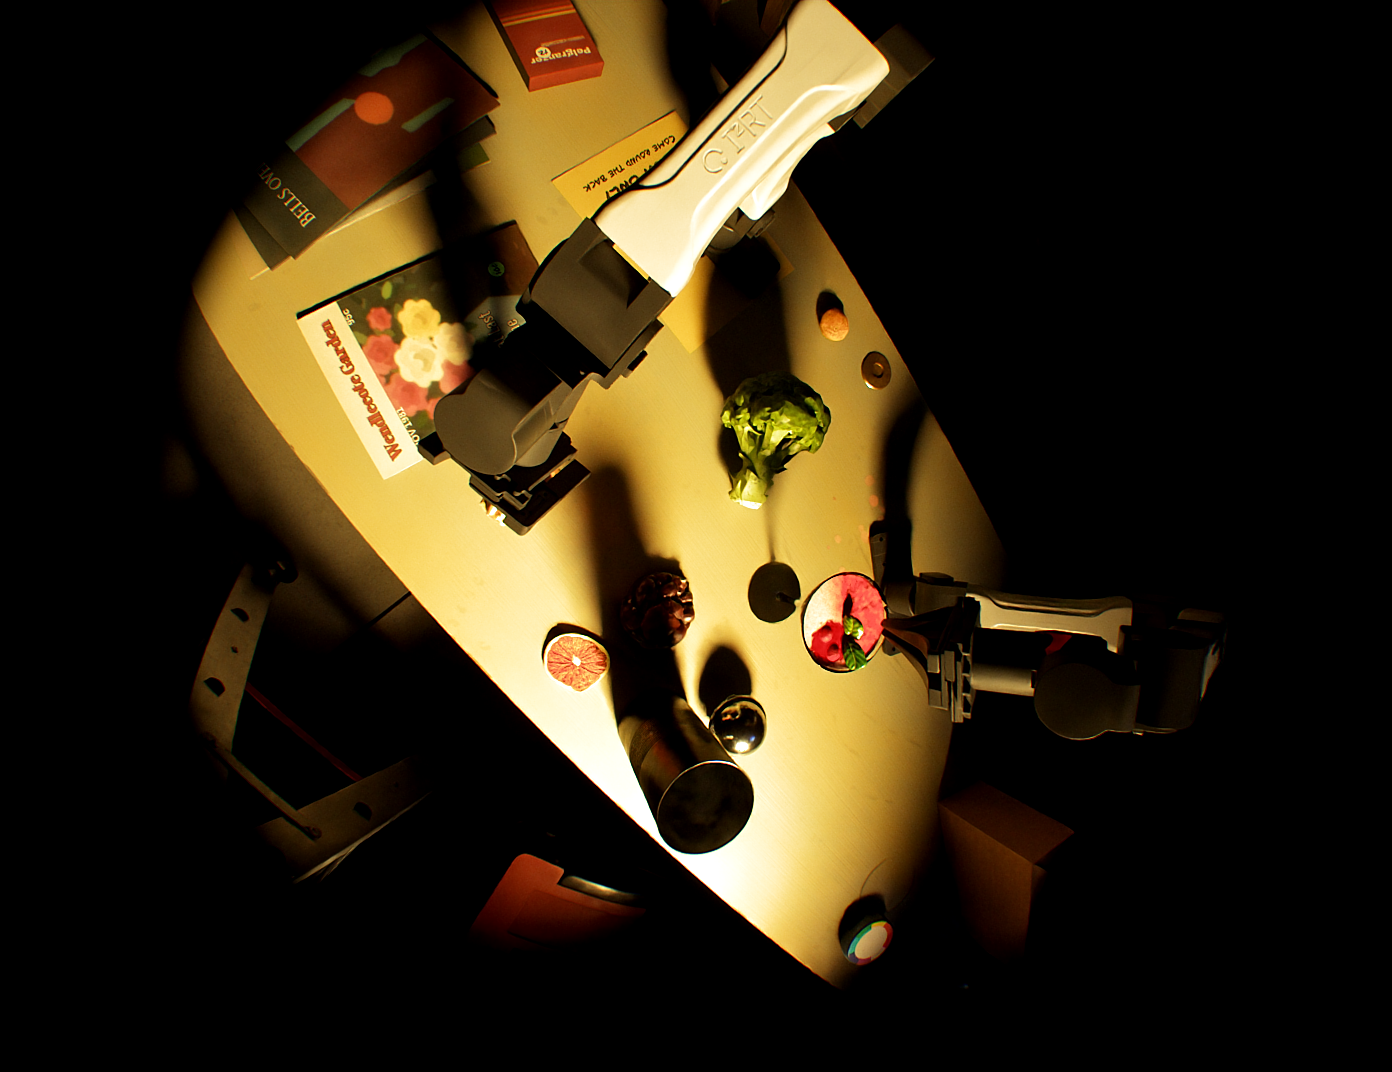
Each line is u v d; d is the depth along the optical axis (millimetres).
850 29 227
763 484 627
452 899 1225
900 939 822
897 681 789
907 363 1731
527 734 1301
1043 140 1517
